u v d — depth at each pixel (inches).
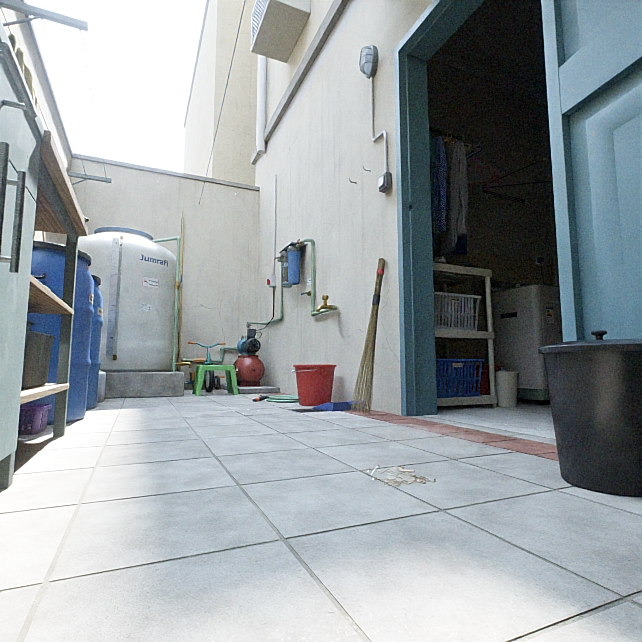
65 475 37.34
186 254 178.79
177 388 131.84
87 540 23.46
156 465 41.08
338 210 113.82
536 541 23.40
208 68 288.49
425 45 87.61
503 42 121.25
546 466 40.84
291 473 38.10
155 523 26.01
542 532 24.67
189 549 22.36
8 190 28.23
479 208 126.67
